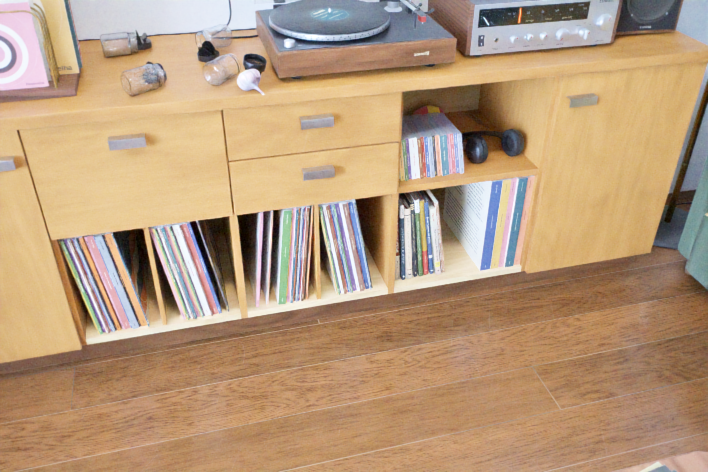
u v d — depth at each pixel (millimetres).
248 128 1623
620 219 2118
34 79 1534
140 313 1870
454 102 2248
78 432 1742
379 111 1692
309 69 1607
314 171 1707
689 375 1926
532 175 1977
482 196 2022
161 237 1757
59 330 1791
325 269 2120
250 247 2017
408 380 1901
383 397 1849
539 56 1792
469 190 2109
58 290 1725
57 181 1569
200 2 1895
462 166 1905
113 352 1969
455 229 2271
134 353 1979
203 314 1930
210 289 1889
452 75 1677
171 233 1754
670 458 1182
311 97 1609
